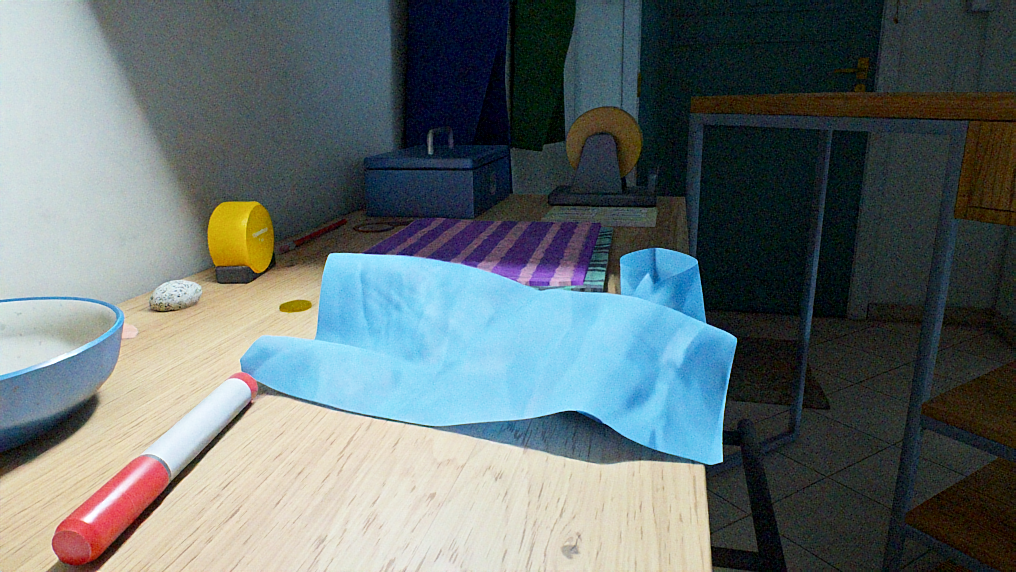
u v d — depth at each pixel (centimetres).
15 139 46.6
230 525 26.0
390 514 26.5
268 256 62.9
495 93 120.3
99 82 53.3
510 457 30.4
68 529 23.2
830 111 122.2
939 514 121.6
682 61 290.1
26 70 47.2
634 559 23.6
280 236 79.4
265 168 75.8
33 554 24.5
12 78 46.2
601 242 69.9
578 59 300.1
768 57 281.7
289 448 31.6
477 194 88.2
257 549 24.6
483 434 32.5
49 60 48.9
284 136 79.2
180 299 52.2
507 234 73.5
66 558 23.5
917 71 270.0
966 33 262.6
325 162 88.8
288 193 80.6
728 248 306.6
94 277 53.7
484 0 110.4
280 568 23.6
